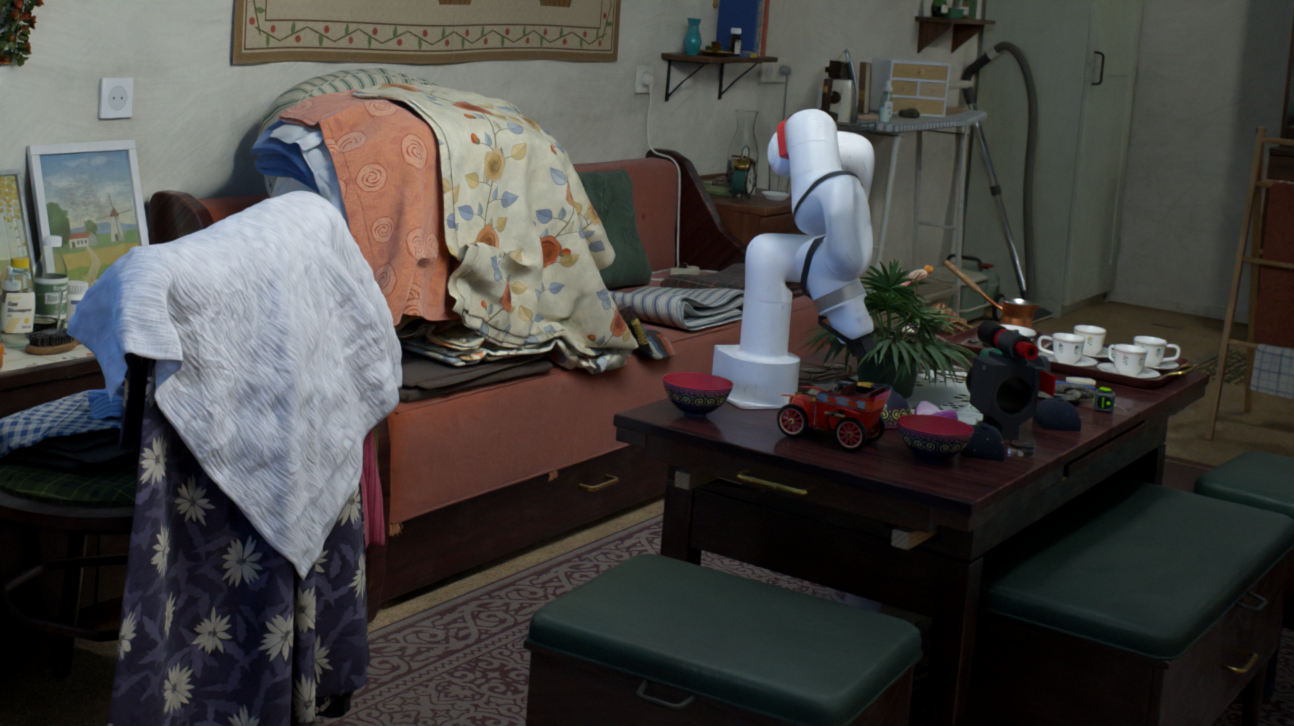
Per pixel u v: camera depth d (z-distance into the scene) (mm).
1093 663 2583
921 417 2712
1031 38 7229
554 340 3736
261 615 2569
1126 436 3022
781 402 2917
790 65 6036
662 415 2821
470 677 3196
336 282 2695
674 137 5464
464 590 3648
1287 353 5266
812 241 2669
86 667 3137
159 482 2454
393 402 2776
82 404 2849
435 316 3482
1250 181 5430
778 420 2748
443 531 3610
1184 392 3295
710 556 3950
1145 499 3154
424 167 3452
